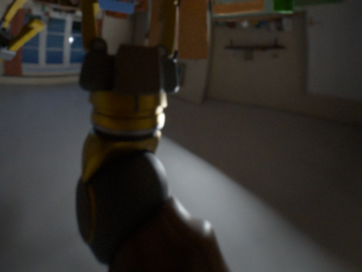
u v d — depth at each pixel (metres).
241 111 0.976
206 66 1.604
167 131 0.972
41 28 0.188
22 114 0.809
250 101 1.046
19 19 1.607
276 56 0.919
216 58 1.765
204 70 1.607
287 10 0.081
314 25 0.590
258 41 1.276
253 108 0.929
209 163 0.433
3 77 1.214
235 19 1.354
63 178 0.318
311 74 0.494
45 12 2.148
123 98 0.065
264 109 0.812
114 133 0.050
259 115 0.757
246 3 0.616
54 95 1.491
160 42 0.131
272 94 0.835
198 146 0.651
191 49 0.432
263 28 1.255
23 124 0.677
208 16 1.783
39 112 0.975
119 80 0.064
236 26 1.630
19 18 1.609
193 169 0.418
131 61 0.074
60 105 1.282
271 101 0.804
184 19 0.467
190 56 0.423
